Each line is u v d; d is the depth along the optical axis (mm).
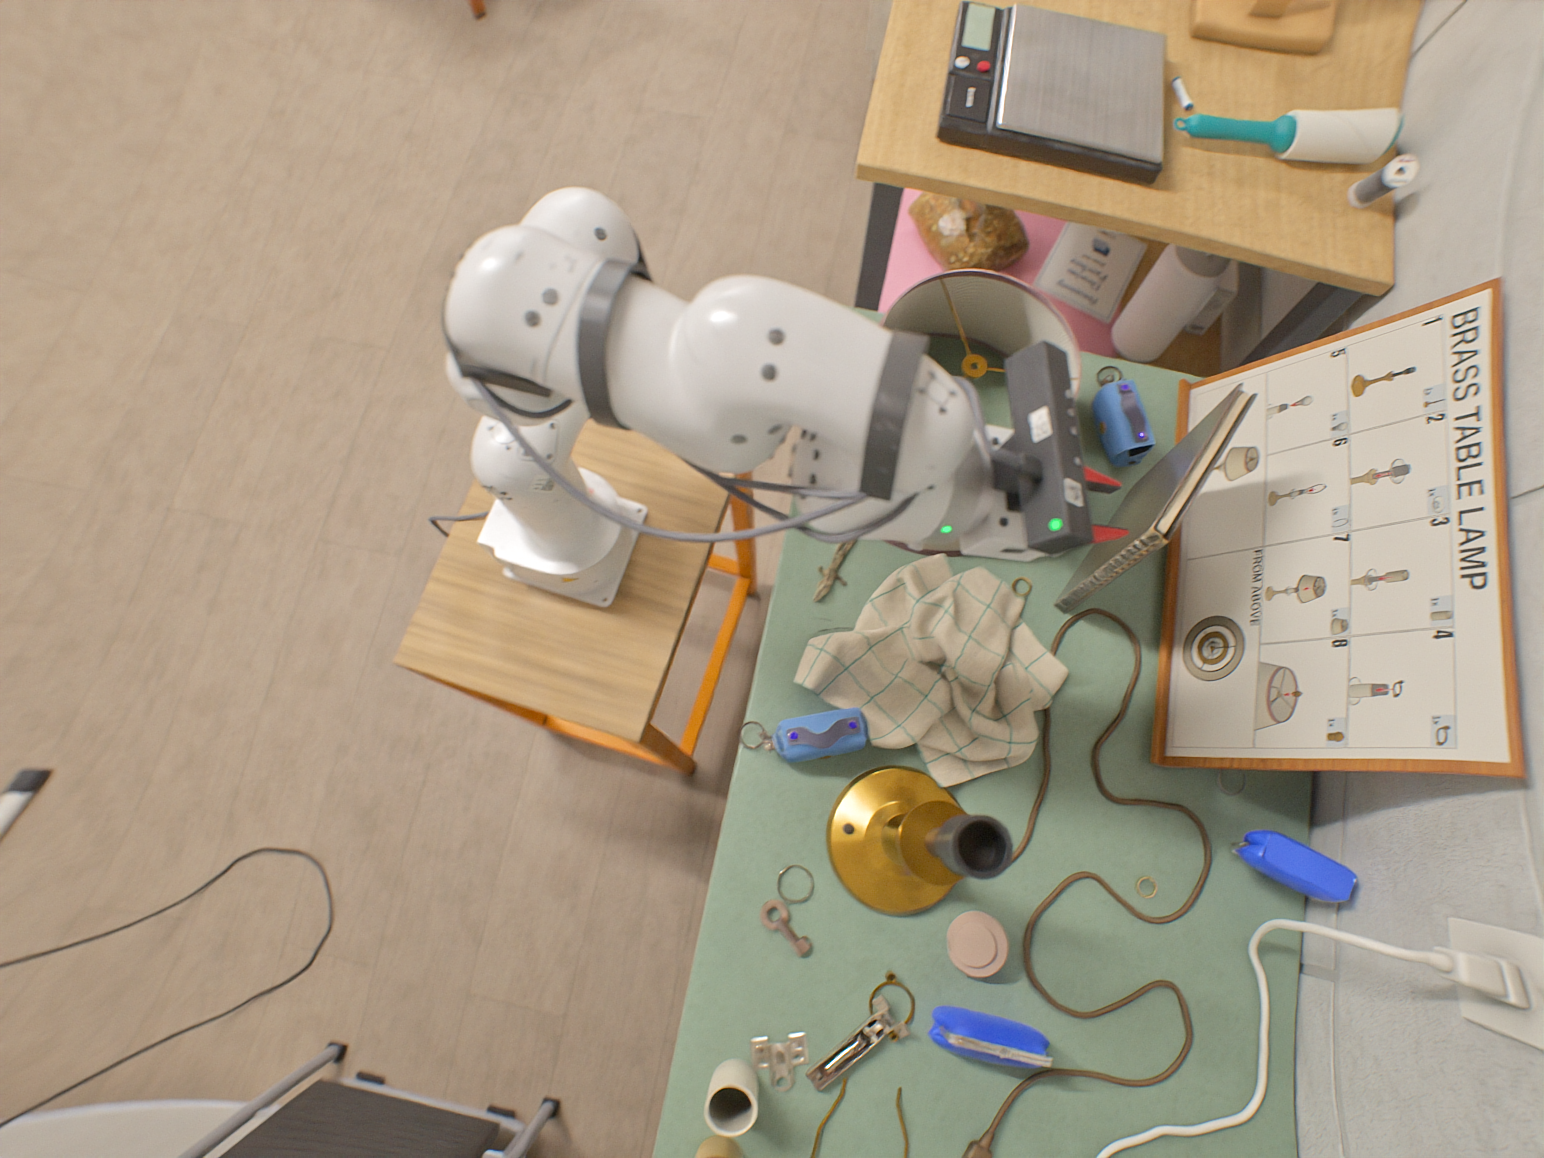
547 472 498
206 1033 1414
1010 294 827
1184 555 897
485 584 958
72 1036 1416
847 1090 758
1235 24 922
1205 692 827
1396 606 695
